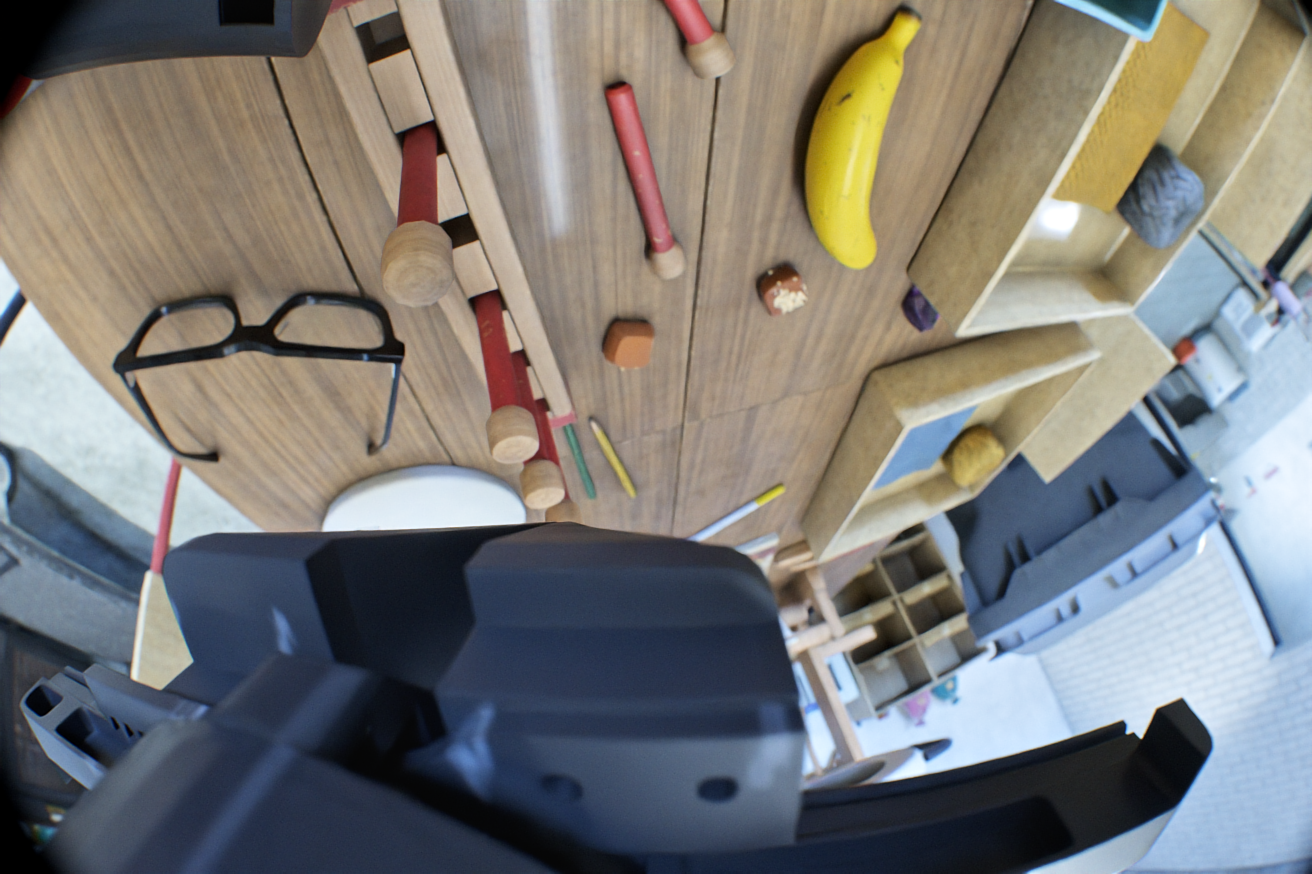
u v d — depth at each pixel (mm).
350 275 220
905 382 461
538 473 223
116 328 169
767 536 770
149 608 427
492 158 203
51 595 824
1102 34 164
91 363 171
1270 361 3029
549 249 256
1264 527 3329
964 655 3102
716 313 341
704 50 178
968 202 292
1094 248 409
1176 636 2026
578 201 238
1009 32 208
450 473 368
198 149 136
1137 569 1053
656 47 184
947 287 330
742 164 250
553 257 261
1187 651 1951
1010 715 2945
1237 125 245
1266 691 1423
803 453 573
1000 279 382
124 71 91
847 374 464
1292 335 2723
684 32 174
